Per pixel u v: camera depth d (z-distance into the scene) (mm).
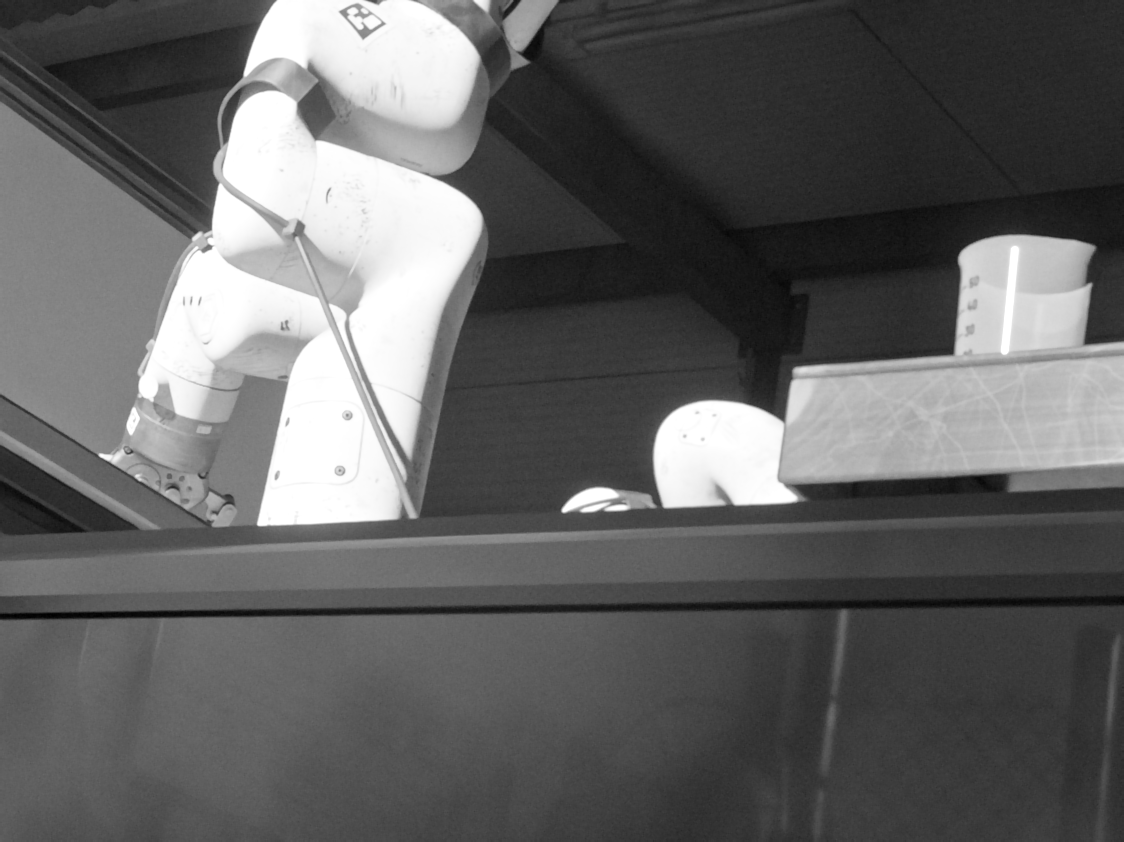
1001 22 5080
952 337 5775
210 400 2069
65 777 505
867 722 397
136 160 2854
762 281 6001
